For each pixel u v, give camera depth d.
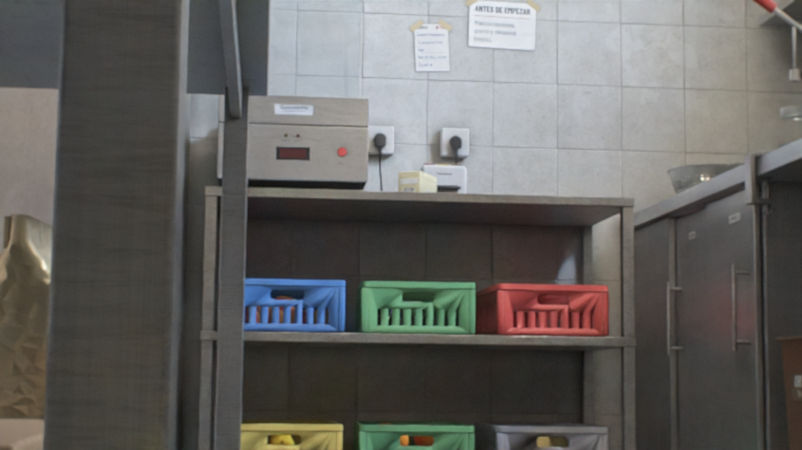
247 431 3.530
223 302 2.130
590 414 4.067
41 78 2.127
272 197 3.588
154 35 0.452
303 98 3.612
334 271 4.073
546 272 4.140
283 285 3.585
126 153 0.446
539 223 4.097
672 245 3.754
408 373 4.061
